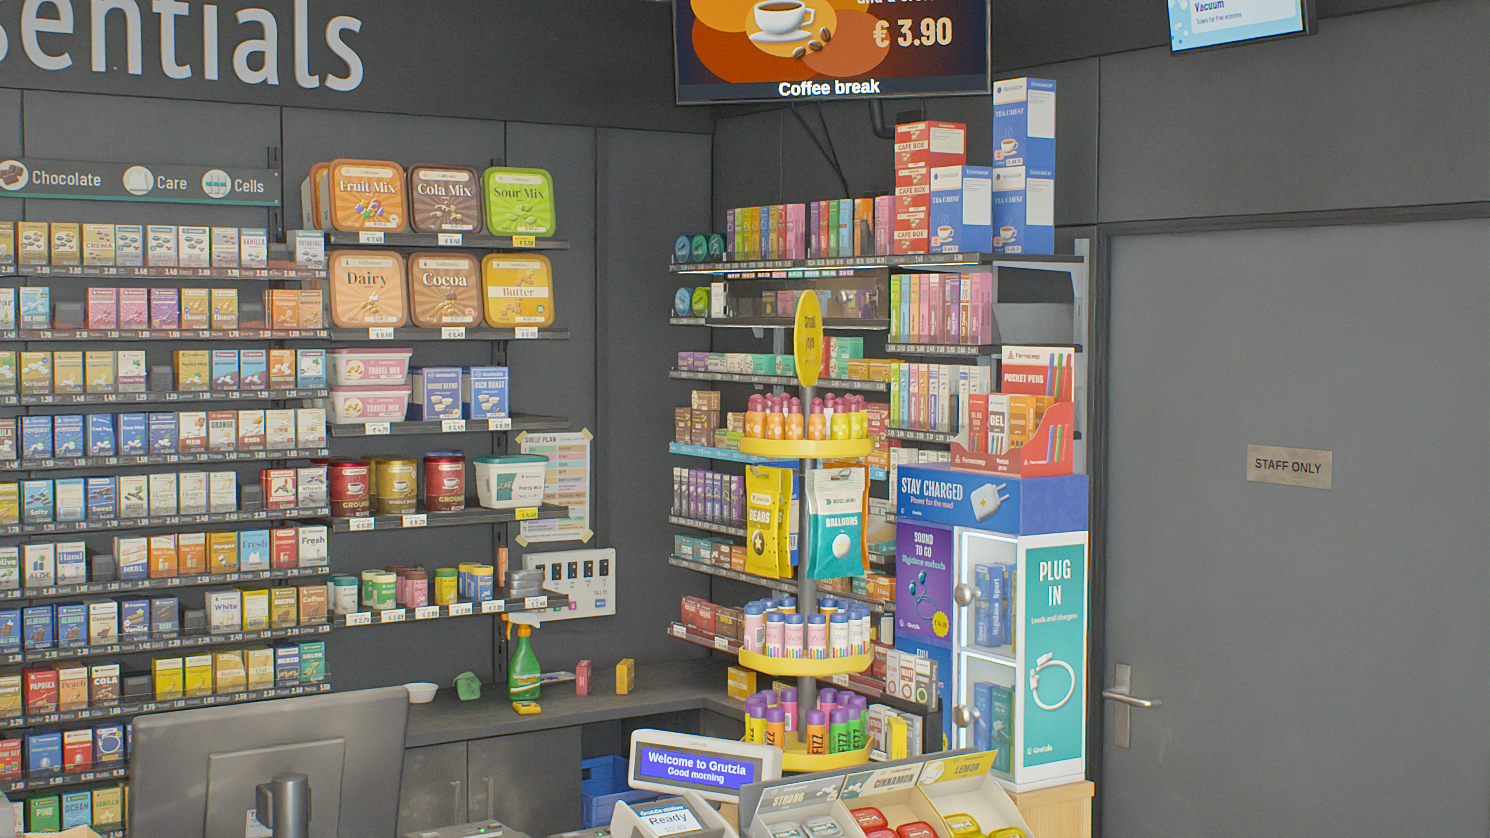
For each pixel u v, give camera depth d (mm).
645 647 5043
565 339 4862
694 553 4660
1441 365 3132
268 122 4396
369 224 4175
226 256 3979
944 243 3781
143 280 4252
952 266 4016
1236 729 3544
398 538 4629
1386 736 3248
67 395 3804
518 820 4352
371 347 4312
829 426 2601
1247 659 3516
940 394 3792
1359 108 3239
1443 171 3097
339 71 4466
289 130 4425
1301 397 3388
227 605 4018
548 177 4438
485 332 4317
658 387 5026
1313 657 3381
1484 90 3027
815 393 2536
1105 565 3837
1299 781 3416
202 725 2273
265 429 4055
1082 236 3844
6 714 3775
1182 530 3650
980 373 3690
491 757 4305
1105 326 3801
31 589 3783
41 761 3818
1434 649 3159
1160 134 3647
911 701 2592
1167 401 3675
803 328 2511
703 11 4040
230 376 3997
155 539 3924
